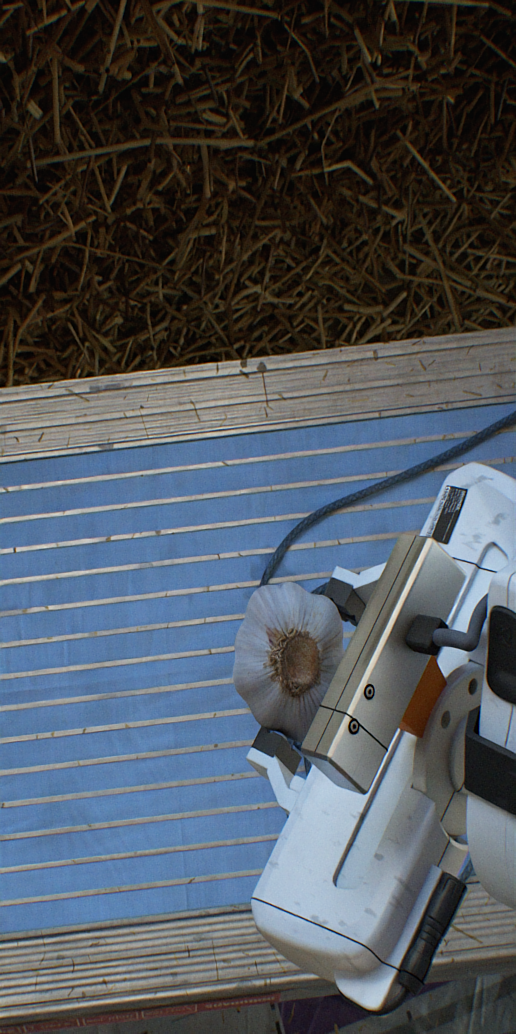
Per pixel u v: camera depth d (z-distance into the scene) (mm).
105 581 1326
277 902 1015
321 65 1596
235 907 1284
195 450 1343
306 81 1615
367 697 961
